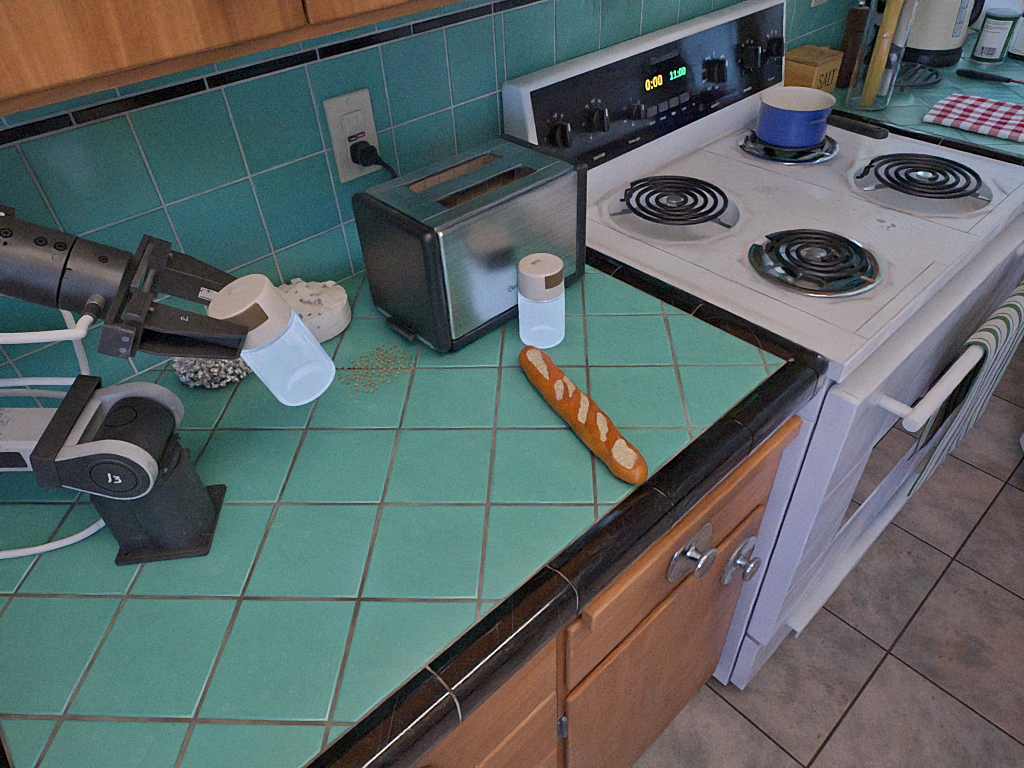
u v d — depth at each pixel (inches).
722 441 29.53
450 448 30.26
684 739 54.60
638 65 46.99
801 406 33.31
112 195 30.49
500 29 40.65
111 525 25.62
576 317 37.37
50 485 23.14
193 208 33.19
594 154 46.74
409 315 34.87
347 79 35.55
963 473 74.03
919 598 63.03
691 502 28.51
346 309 37.09
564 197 35.13
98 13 17.55
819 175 49.70
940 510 70.44
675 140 52.14
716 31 51.34
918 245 41.76
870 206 45.80
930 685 56.97
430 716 21.34
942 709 55.46
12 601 25.24
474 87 41.31
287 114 34.24
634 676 37.89
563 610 24.33
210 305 22.38
